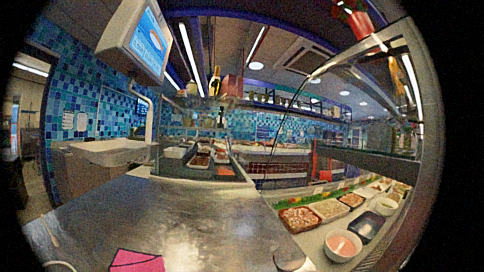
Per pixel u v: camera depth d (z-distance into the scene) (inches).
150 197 20.77
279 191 28.03
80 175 34.75
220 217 18.10
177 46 28.18
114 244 7.72
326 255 8.26
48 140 23.40
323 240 11.19
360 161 6.60
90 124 57.30
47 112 21.52
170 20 19.50
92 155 9.22
